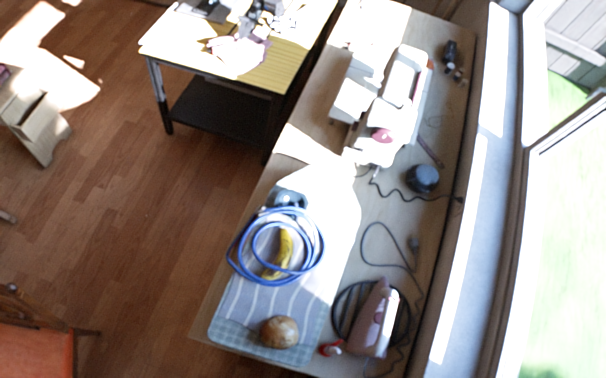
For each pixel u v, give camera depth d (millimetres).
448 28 1791
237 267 1096
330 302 1103
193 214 2006
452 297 1038
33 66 2239
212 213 2023
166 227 1958
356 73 1471
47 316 1141
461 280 1062
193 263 1905
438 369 952
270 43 1583
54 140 1961
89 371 1619
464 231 1126
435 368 952
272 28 1642
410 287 1240
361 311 1157
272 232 1163
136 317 1758
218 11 1621
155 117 2205
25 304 1031
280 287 1101
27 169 1965
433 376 943
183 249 1926
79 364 1623
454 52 1630
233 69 1513
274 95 1544
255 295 1082
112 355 1667
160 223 1962
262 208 1190
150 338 1728
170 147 2141
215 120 1986
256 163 2174
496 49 1491
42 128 1707
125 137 2127
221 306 1055
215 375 1704
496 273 1085
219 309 1052
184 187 2059
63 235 1858
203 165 2125
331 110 1381
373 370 1117
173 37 1550
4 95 1504
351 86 1440
